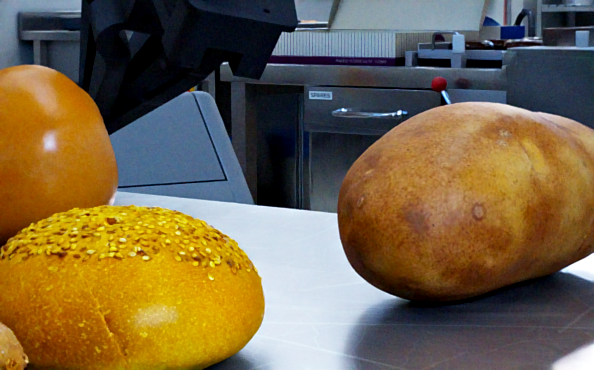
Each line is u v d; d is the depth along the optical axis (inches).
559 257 17.86
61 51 234.75
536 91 107.64
